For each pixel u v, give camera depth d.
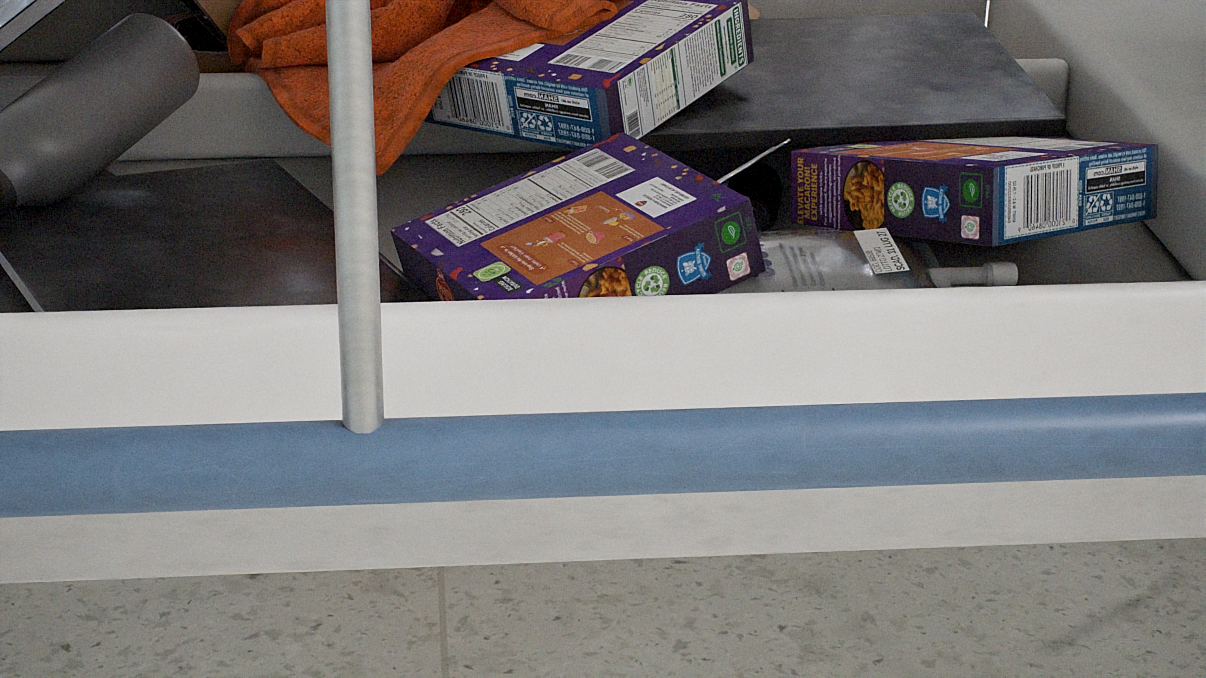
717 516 0.882
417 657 1.203
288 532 0.866
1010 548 1.320
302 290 0.976
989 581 1.285
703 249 0.928
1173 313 0.882
